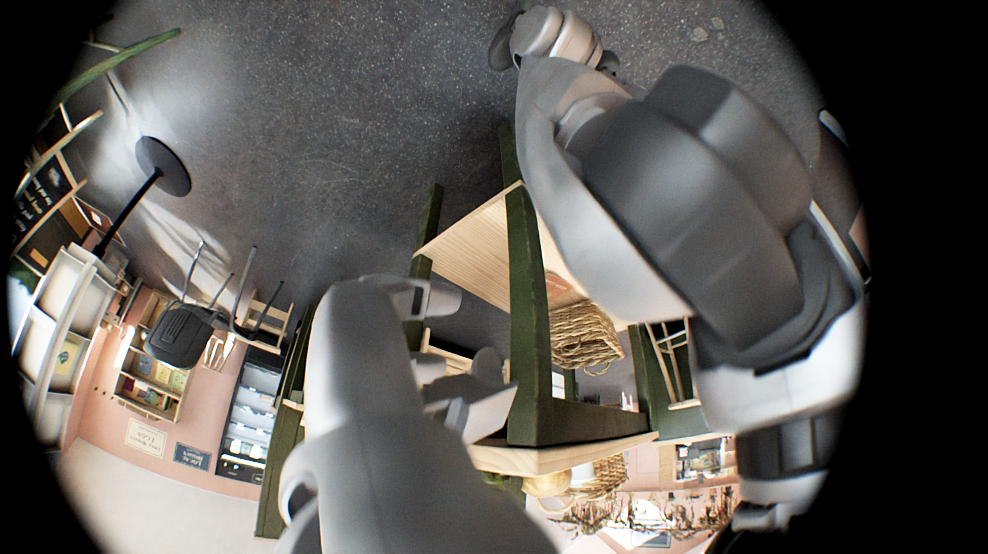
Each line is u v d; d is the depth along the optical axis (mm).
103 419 1542
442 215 1026
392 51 517
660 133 64
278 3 375
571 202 106
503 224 587
